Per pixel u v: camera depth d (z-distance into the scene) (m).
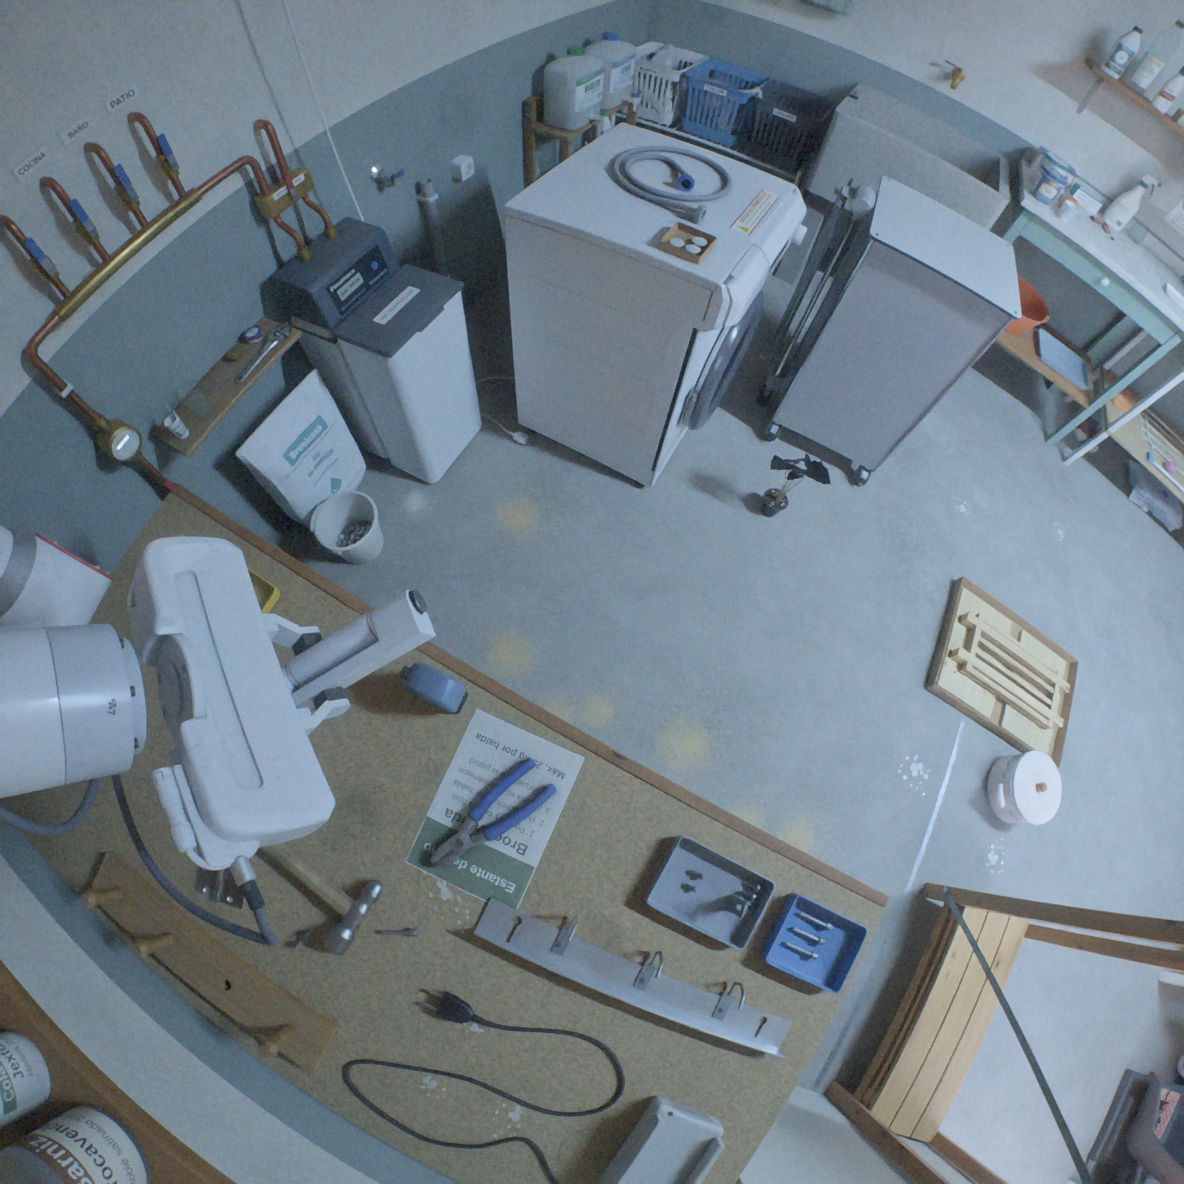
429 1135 0.511
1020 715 1.607
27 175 0.479
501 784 0.625
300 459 1.357
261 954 0.559
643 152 1.092
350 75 0.880
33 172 0.486
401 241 1.432
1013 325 1.737
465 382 1.518
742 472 1.811
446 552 1.664
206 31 0.555
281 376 1.343
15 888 0.465
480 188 1.573
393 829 0.616
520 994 0.571
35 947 0.415
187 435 1.044
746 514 1.765
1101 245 1.221
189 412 1.065
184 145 0.693
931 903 1.441
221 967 0.532
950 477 1.890
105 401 0.886
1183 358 1.543
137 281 0.799
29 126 0.431
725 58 1.642
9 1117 0.196
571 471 1.769
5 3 0.277
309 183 0.962
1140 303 1.251
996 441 1.977
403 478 1.730
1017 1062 1.284
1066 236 1.258
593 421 1.566
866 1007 1.346
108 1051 0.373
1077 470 1.992
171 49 0.532
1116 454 2.067
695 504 1.762
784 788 1.523
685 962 0.591
